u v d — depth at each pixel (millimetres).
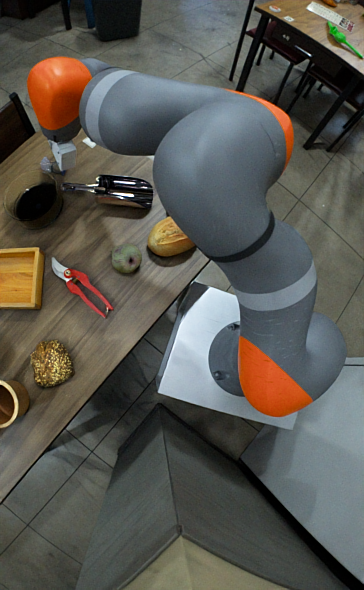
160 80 361
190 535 336
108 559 422
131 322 754
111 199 744
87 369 722
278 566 401
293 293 412
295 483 870
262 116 305
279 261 377
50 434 682
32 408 687
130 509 560
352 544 506
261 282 400
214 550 334
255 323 466
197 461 829
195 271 796
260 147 301
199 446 1105
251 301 439
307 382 497
